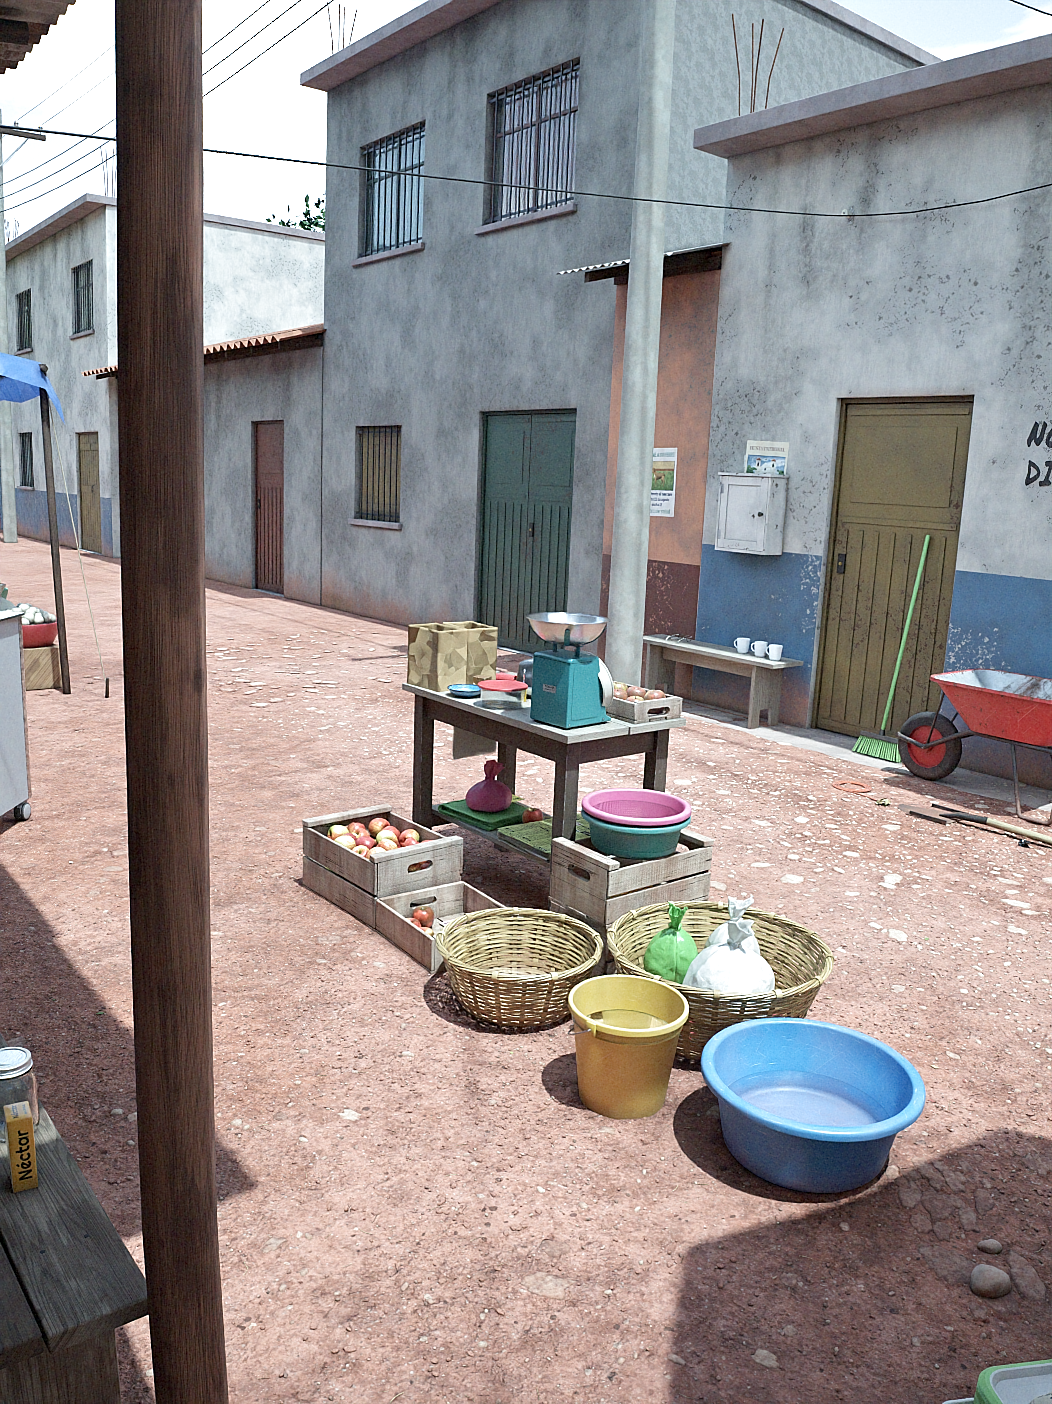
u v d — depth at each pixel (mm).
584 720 3407
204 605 1108
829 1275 2050
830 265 6331
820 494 6565
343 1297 1946
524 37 8454
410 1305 1937
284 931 3527
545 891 3969
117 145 996
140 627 1065
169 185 988
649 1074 2514
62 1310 1315
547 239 8493
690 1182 2328
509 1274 2024
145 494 1038
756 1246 2131
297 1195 2224
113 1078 2622
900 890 4116
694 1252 2106
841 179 6202
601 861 3151
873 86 5645
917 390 5975
